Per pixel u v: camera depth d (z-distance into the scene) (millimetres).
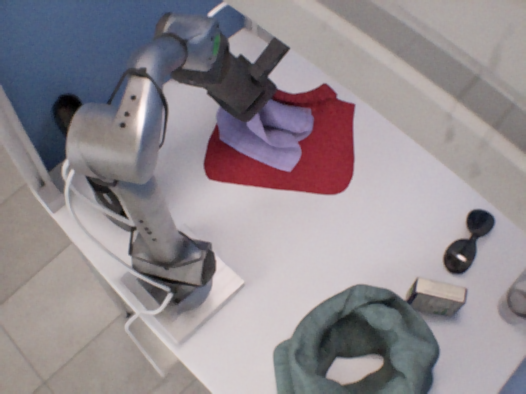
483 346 905
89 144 499
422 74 88
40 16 795
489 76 87
